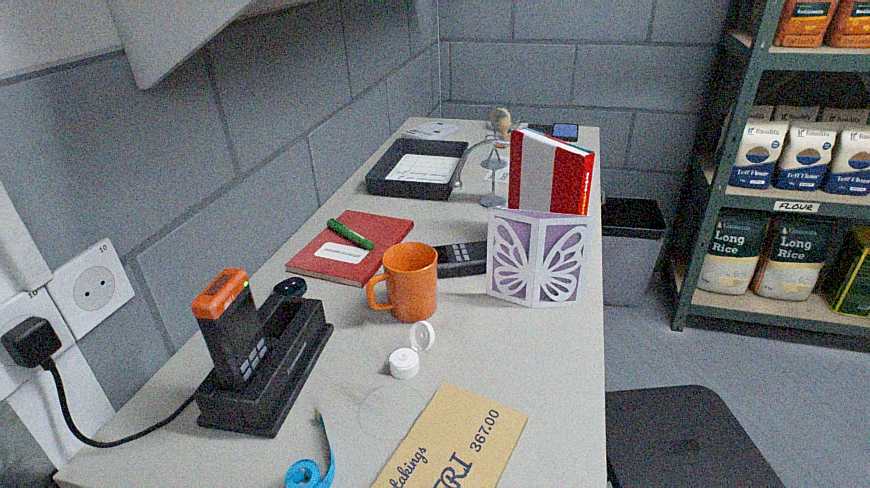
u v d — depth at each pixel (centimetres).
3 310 46.0
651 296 191.8
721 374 157.4
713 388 152.7
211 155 71.9
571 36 167.1
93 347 56.8
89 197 54.1
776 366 159.5
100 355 57.8
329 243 89.3
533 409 58.5
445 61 182.5
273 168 87.6
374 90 127.2
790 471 128.8
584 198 75.1
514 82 179.9
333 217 100.6
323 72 100.8
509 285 74.2
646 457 81.1
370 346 68.4
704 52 159.4
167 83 62.7
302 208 98.8
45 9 47.5
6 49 44.7
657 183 185.6
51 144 49.5
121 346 60.5
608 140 182.0
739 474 78.1
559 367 64.1
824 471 128.5
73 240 52.9
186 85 65.8
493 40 174.4
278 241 91.7
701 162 164.9
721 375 157.0
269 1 80.9
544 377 62.7
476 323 71.8
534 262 69.8
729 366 160.1
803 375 156.0
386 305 71.1
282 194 91.3
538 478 51.1
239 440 56.1
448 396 59.3
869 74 150.8
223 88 72.8
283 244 93.5
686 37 158.4
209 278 74.5
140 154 59.9
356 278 79.8
